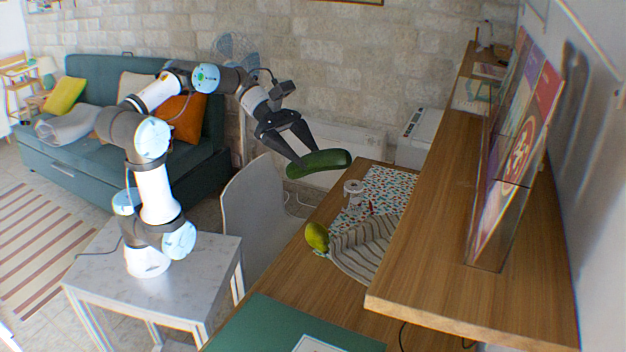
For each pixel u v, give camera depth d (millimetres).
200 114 2261
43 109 2823
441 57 1805
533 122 326
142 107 736
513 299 330
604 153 335
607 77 352
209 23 2311
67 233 2133
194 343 1548
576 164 433
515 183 322
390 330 792
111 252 941
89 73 2821
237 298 1118
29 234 2084
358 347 715
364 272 949
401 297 343
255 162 1364
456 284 354
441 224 440
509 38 1590
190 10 2327
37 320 1522
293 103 2311
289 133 2298
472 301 333
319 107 2243
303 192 2574
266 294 888
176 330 1602
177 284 872
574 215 399
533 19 1009
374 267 963
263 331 749
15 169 2831
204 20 2313
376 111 2094
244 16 2183
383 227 1100
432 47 1797
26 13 3249
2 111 3103
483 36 1445
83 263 903
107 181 2104
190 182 2271
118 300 808
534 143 298
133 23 2593
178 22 2411
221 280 893
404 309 336
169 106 2298
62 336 1468
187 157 2200
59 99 2748
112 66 2654
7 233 2067
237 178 1276
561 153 524
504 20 1562
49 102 2795
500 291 341
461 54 1740
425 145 1563
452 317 318
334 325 766
